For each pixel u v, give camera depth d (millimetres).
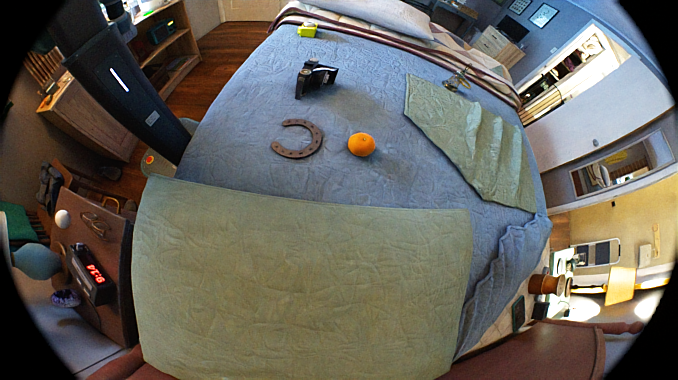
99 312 138
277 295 179
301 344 166
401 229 275
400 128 495
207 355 132
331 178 402
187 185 242
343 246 229
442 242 281
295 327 172
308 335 172
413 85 576
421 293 222
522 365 168
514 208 500
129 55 189
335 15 605
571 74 1153
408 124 508
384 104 516
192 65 1126
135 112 300
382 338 188
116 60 163
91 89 146
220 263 178
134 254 175
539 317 331
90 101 374
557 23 731
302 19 619
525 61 1550
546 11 770
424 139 499
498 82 699
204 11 1090
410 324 202
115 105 230
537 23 1047
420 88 579
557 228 1452
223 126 392
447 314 228
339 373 158
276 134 411
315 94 475
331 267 209
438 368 194
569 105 1028
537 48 1262
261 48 520
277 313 172
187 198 219
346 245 231
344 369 161
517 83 1784
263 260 191
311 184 389
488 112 650
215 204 222
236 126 400
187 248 178
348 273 211
